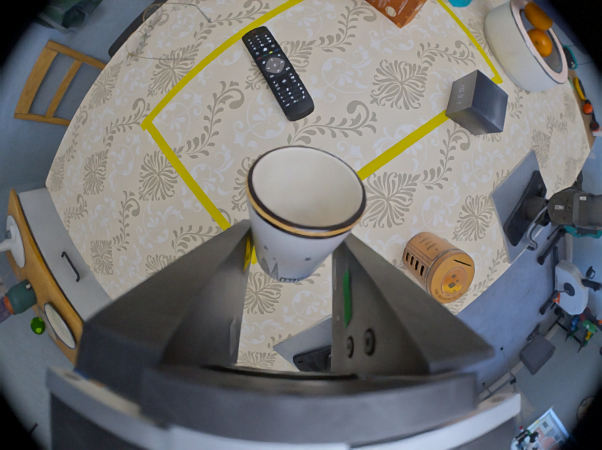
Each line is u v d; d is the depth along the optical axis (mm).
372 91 318
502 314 1418
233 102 331
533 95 273
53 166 363
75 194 383
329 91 322
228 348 71
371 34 286
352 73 311
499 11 174
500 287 1343
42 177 761
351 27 284
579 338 1010
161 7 248
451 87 302
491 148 326
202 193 374
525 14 132
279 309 430
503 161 330
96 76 646
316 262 96
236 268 81
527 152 316
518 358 1618
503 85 282
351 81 315
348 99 324
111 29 480
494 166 335
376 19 275
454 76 294
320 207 116
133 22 496
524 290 1351
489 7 216
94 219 398
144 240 404
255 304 430
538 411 910
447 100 310
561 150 297
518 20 146
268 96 328
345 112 331
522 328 1477
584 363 737
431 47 282
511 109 295
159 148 354
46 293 418
